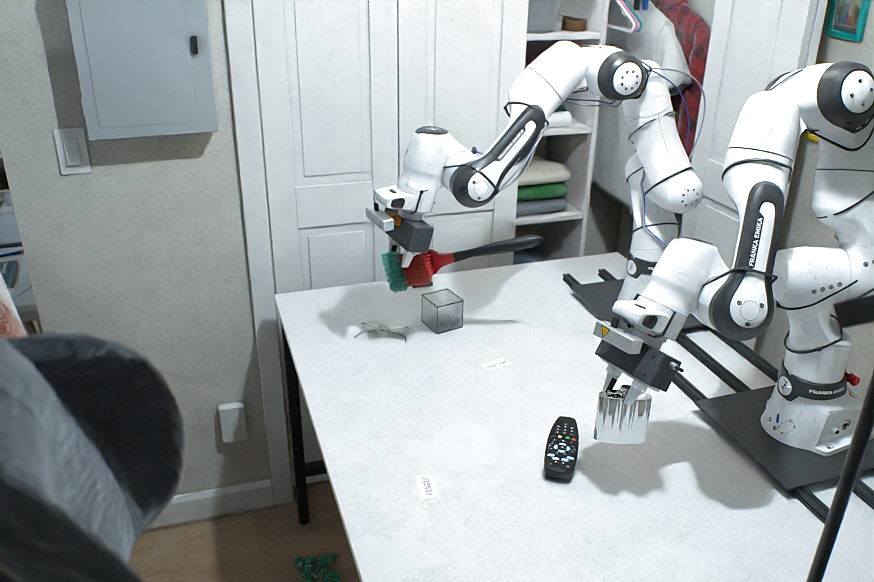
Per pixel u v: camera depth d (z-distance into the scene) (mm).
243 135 1968
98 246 1989
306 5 1941
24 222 1905
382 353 1835
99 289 2037
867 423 886
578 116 2793
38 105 1803
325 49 2003
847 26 2117
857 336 2238
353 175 2178
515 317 2009
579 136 2805
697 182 1784
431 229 1689
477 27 2101
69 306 2031
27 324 2843
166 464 729
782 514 1357
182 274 2091
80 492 608
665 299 1309
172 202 2000
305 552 2320
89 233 1967
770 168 1268
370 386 1707
